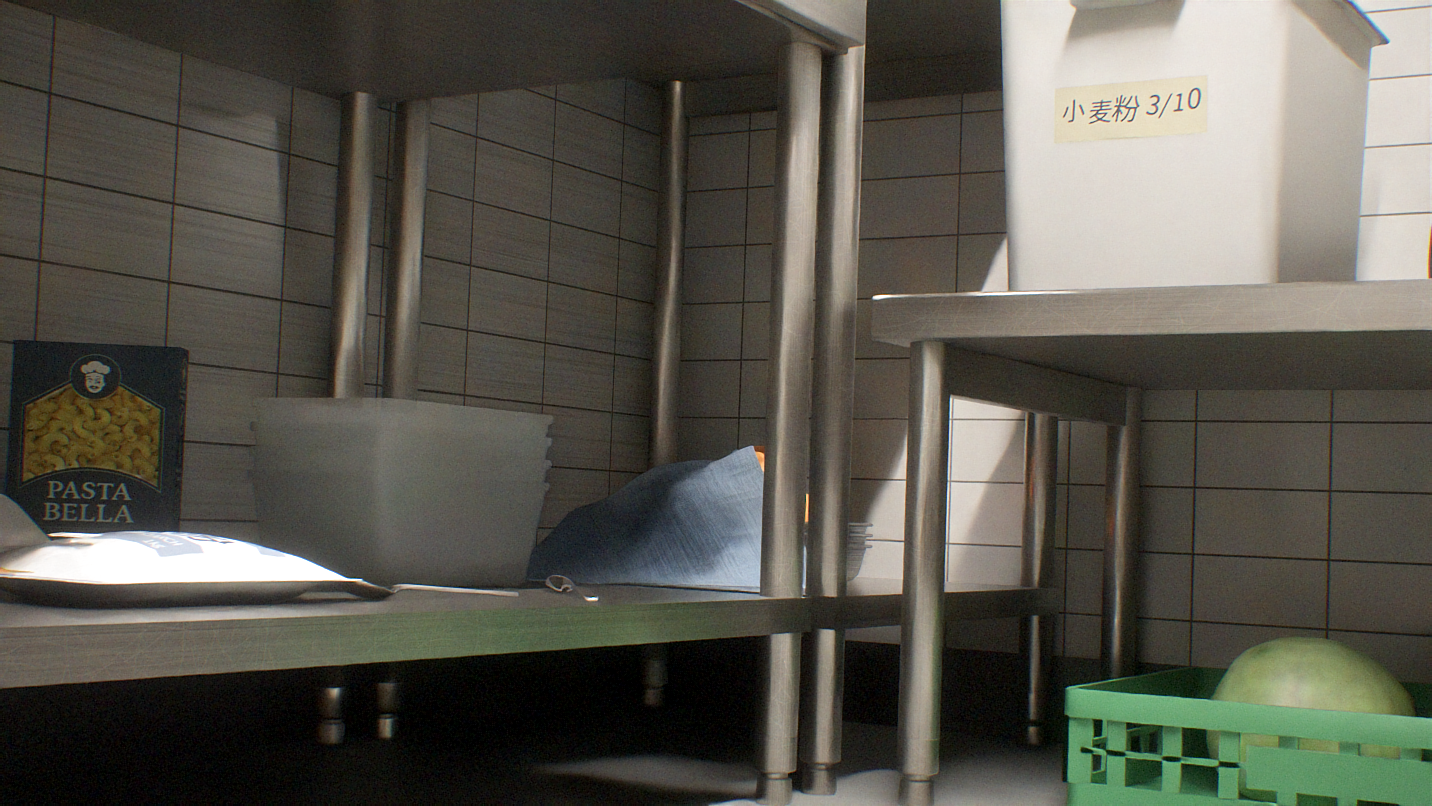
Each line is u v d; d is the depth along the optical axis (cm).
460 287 216.0
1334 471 204.4
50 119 166.9
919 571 165.8
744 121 246.6
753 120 245.9
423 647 121.3
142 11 163.9
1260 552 207.9
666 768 184.2
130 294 174.7
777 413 164.7
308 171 194.8
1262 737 167.7
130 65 174.6
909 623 165.9
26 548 118.3
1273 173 160.9
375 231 203.6
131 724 175.0
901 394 232.1
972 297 162.5
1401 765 149.2
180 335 180.0
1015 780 184.9
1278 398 208.1
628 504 197.5
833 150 173.2
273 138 190.4
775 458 164.5
